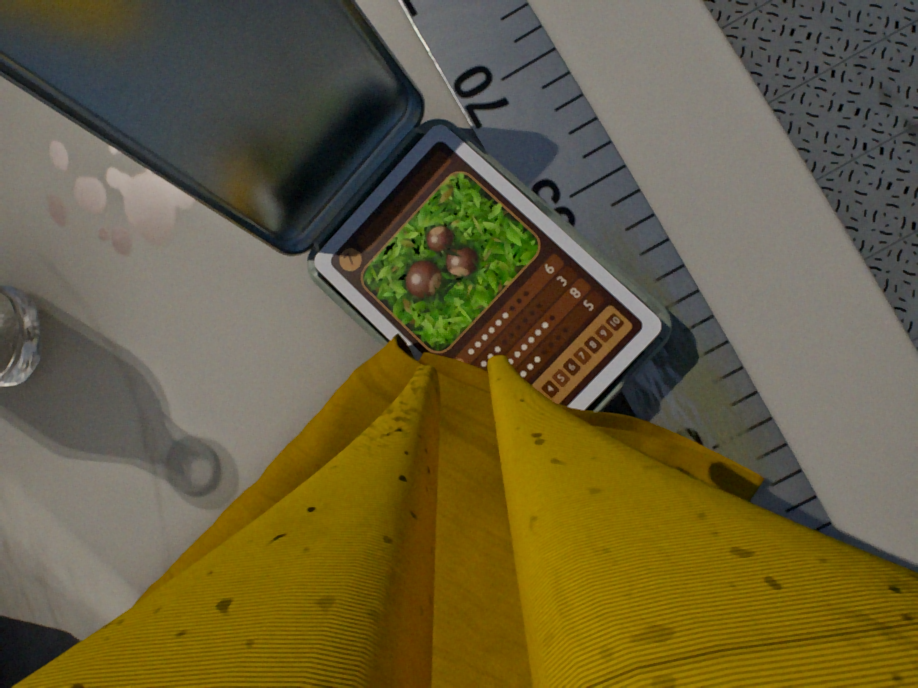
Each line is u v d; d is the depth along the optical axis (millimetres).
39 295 225
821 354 185
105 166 222
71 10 122
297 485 195
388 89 184
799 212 187
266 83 158
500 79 200
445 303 175
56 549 221
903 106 989
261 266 212
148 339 218
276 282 211
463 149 175
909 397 181
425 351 176
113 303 220
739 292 189
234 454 212
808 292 186
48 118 226
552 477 55
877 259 1000
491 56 200
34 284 225
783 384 186
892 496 181
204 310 215
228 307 213
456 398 162
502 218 173
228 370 213
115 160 221
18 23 117
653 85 194
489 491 184
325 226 195
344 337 207
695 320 189
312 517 54
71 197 224
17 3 115
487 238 174
